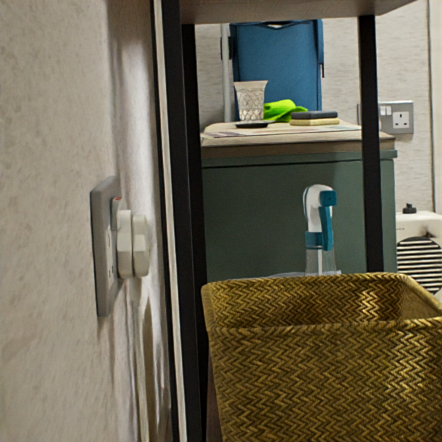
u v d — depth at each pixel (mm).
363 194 1990
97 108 965
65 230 734
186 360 1144
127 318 1157
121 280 1009
